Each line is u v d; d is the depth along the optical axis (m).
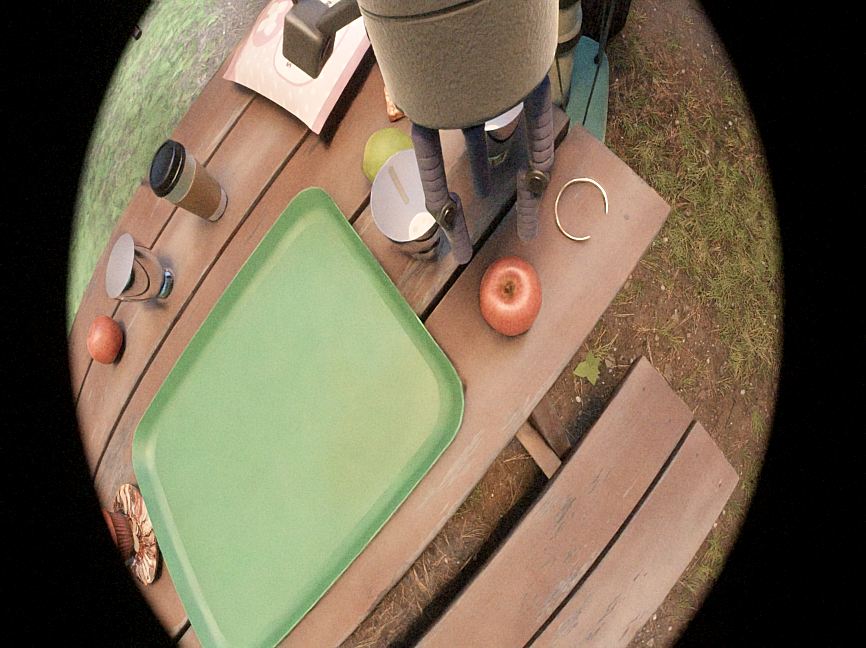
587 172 0.360
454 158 0.402
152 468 0.421
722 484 0.511
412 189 0.364
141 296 0.426
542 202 0.366
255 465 0.385
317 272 0.415
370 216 0.415
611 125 1.129
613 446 0.576
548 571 0.561
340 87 0.428
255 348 0.416
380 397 0.365
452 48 0.104
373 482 0.349
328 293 0.406
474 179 0.233
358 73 0.477
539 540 0.575
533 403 0.328
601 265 0.338
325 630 0.330
